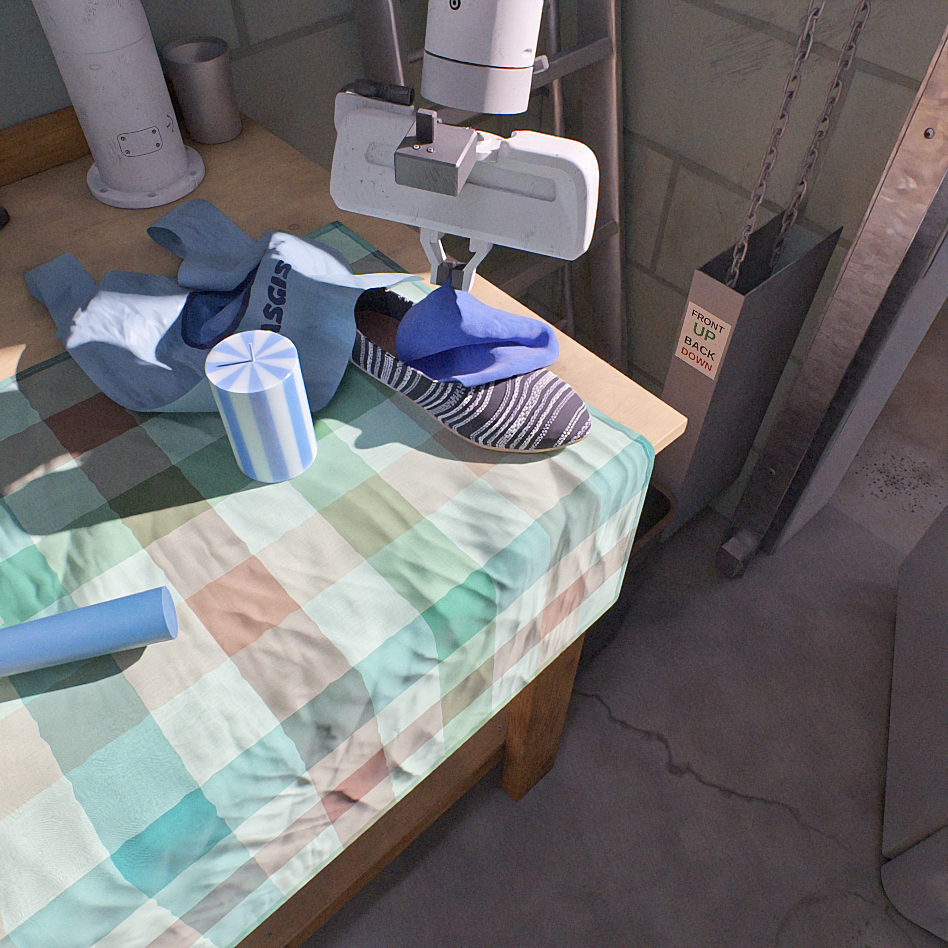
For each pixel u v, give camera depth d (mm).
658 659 1479
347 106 589
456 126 542
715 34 1129
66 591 572
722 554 1535
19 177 900
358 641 549
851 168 1084
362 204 611
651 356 1581
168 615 520
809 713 1416
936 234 1038
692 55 1172
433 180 504
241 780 498
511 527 607
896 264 1012
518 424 639
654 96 1258
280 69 1063
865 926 1209
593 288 1482
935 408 1882
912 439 1821
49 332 745
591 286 1483
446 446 660
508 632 662
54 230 844
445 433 669
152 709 518
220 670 536
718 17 1112
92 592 572
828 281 1201
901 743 1286
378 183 599
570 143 576
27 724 511
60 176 909
